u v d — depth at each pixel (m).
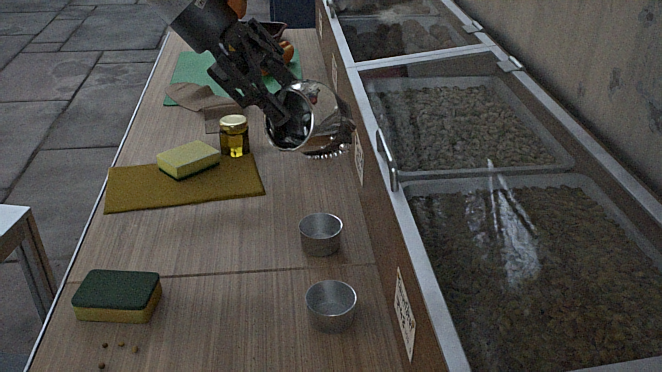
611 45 0.790
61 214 2.299
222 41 0.638
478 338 0.540
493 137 0.873
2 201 2.380
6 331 1.776
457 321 0.562
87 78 3.495
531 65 1.038
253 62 0.652
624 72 0.764
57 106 3.148
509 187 0.755
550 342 0.525
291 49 1.468
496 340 0.534
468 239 0.666
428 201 0.735
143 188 0.982
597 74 0.828
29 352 1.708
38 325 1.798
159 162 1.017
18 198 2.391
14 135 2.860
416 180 0.776
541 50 0.997
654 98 0.706
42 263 1.286
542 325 0.546
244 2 0.642
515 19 1.096
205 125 1.188
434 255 0.649
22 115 3.050
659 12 0.689
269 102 0.655
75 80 3.460
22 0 4.943
